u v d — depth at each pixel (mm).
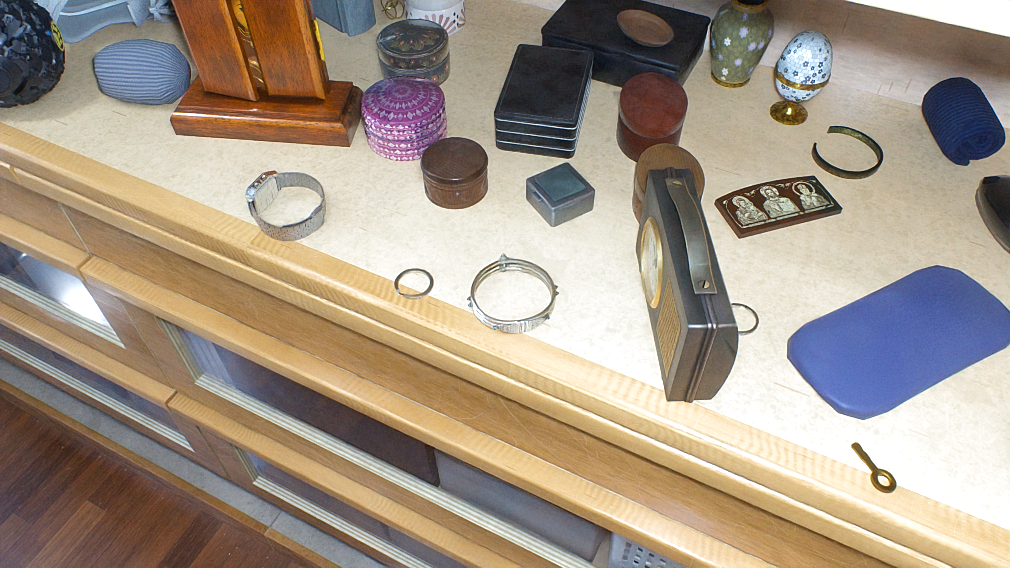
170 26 881
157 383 1136
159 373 1099
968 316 583
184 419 1209
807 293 614
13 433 1775
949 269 616
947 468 514
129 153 735
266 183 661
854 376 549
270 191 672
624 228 663
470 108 775
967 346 565
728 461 533
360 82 806
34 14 735
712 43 769
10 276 1238
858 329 576
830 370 553
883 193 688
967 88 703
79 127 762
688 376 521
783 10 768
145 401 1354
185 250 712
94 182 709
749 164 715
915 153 723
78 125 764
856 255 640
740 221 658
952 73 735
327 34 866
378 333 646
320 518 1246
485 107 776
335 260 642
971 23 290
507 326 582
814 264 634
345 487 1026
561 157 719
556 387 572
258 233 664
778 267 632
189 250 708
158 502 1661
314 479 1034
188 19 678
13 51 717
